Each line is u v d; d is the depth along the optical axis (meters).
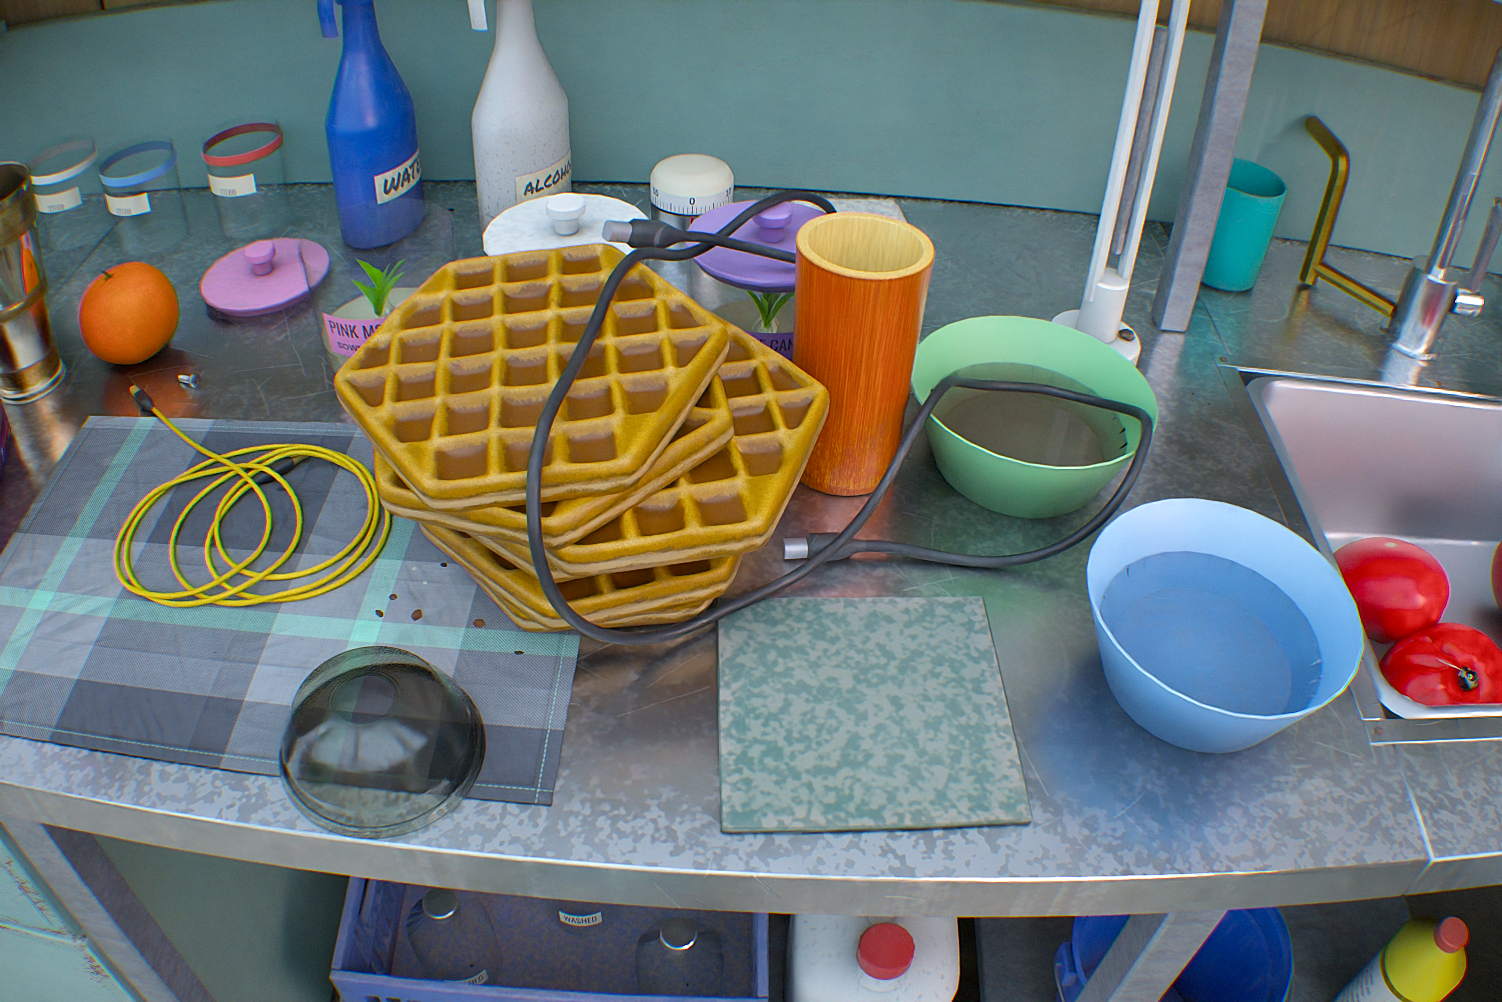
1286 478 0.690
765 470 0.548
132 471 0.656
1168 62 0.616
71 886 0.621
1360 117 0.857
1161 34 0.601
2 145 0.909
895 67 0.869
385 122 0.801
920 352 0.676
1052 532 0.646
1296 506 0.670
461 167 0.940
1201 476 0.689
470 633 0.574
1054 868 0.484
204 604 0.578
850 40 0.855
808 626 0.583
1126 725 0.544
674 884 0.488
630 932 1.177
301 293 0.794
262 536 0.619
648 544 0.508
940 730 0.536
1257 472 0.695
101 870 0.643
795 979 0.970
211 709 0.527
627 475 0.496
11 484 0.645
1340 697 0.557
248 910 0.965
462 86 0.889
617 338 0.550
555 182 0.845
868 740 0.531
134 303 0.702
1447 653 0.680
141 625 0.564
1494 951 1.319
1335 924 1.183
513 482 0.489
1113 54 0.846
